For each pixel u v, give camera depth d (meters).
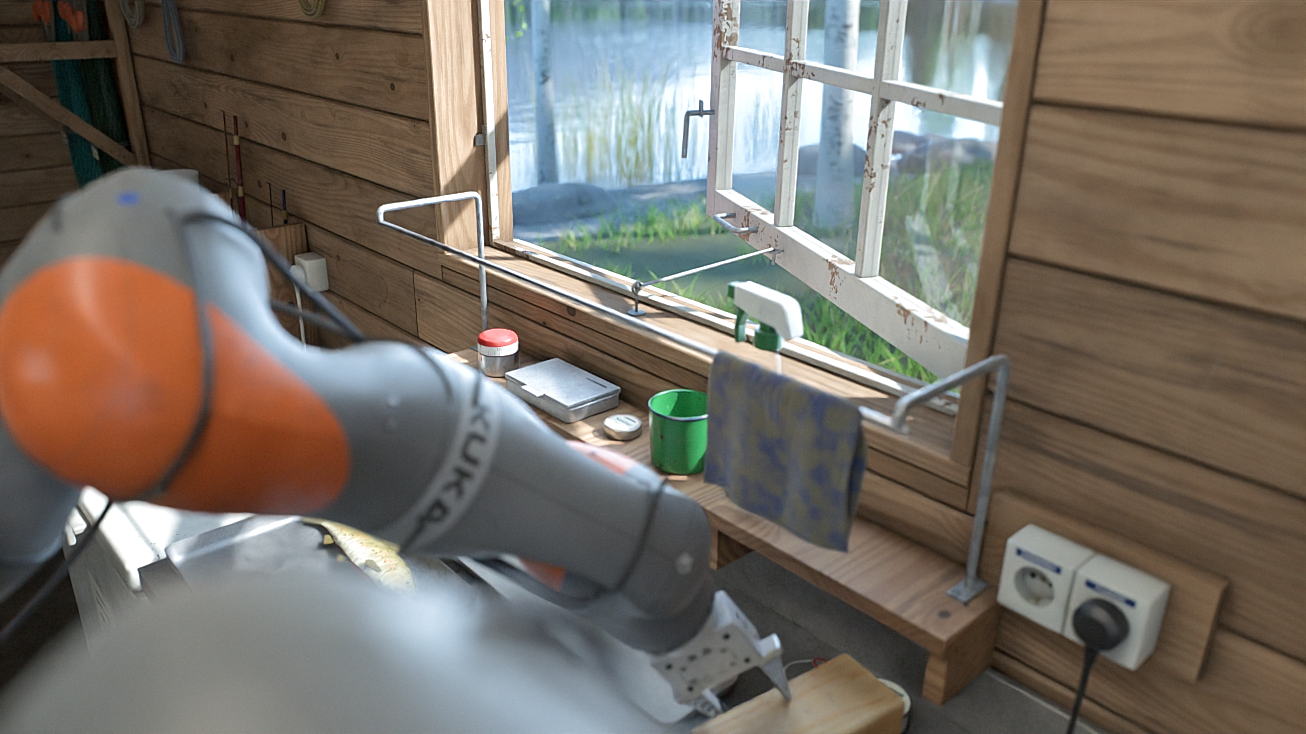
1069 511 0.920
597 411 1.350
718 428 0.941
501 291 1.589
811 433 0.848
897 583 0.989
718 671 0.902
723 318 1.393
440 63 1.575
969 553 0.965
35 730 0.147
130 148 3.023
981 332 0.935
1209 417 0.803
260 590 0.163
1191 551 0.842
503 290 1.569
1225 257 0.764
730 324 1.339
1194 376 0.804
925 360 1.213
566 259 1.664
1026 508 0.929
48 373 0.467
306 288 0.633
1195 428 0.814
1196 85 0.750
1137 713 0.918
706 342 1.302
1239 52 0.723
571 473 0.691
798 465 0.869
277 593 0.162
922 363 1.220
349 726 0.124
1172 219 0.786
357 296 2.017
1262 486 0.794
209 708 0.131
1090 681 0.948
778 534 1.072
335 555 1.346
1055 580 0.875
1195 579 0.823
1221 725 0.860
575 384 1.376
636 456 1.239
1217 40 0.732
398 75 1.666
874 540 1.063
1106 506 0.891
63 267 0.489
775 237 1.634
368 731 0.123
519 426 0.681
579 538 0.688
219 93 2.329
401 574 1.263
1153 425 0.840
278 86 2.067
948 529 1.031
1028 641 0.990
